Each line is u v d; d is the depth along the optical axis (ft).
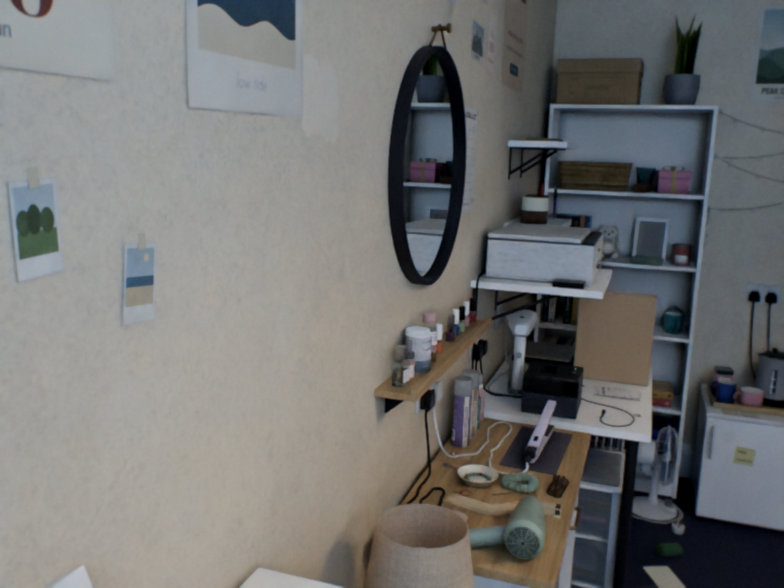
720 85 11.139
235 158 3.145
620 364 8.818
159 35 2.601
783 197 11.099
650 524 10.575
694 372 11.923
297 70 3.594
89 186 2.344
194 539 3.109
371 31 4.465
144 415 2.714
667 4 11.201
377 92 4.651
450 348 6.218
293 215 3.705
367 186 4.633
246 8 3.115
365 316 4.807
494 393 8.251
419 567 4.101
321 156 3.954
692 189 11.417
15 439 2.152
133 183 2.541
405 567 4.117
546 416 6.986
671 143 11.411
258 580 3.432
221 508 3.296
